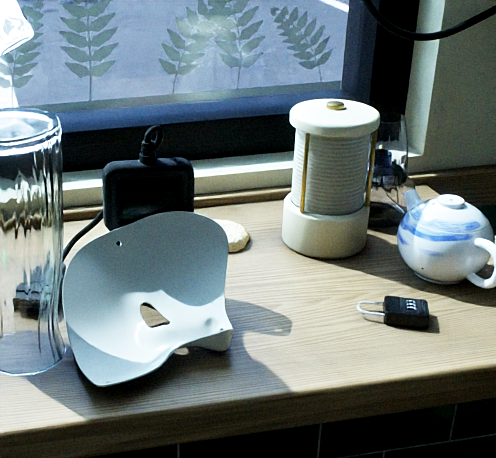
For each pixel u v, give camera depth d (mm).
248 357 666
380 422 1134
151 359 655
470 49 931
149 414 607
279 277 782
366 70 991
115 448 614
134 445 616
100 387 636
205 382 637
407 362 653
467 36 924
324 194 789
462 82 946
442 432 1162
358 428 1131
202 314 692
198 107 1012
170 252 726
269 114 979
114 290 708
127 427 607
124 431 608
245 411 621
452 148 981
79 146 951
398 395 641
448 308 723
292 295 751
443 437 1167
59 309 742
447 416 1151
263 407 622
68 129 952
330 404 632
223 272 710
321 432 1123
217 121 968
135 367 649
